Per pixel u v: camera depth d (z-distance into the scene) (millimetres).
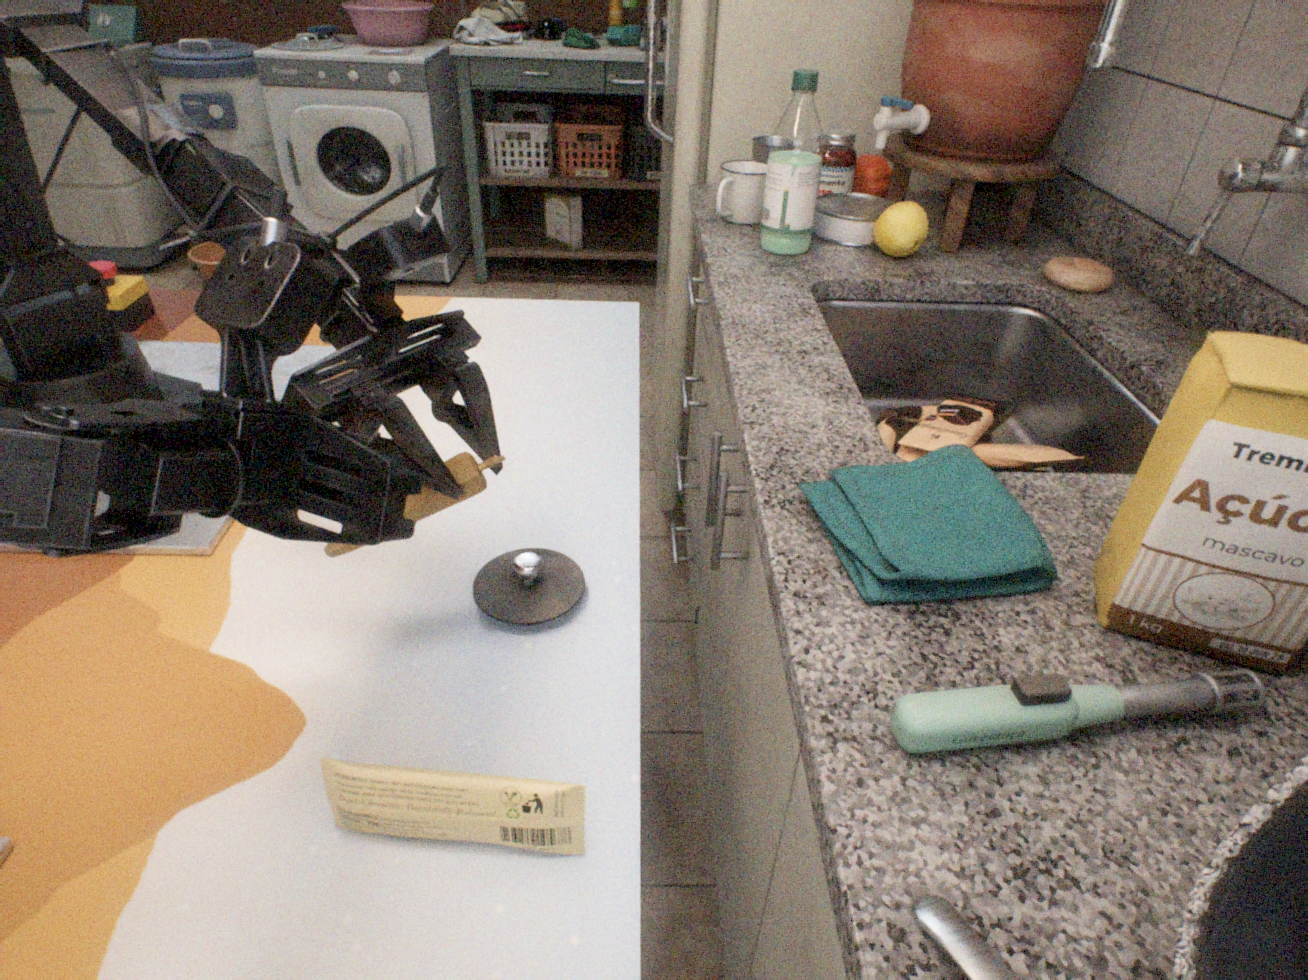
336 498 417
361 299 514
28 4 564
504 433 894
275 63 2829
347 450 386
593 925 460
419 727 567
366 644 630
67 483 303
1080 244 1212
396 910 463
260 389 378
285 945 445
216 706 576
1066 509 658
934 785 440
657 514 2088
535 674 611
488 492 801
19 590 665
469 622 653
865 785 439
